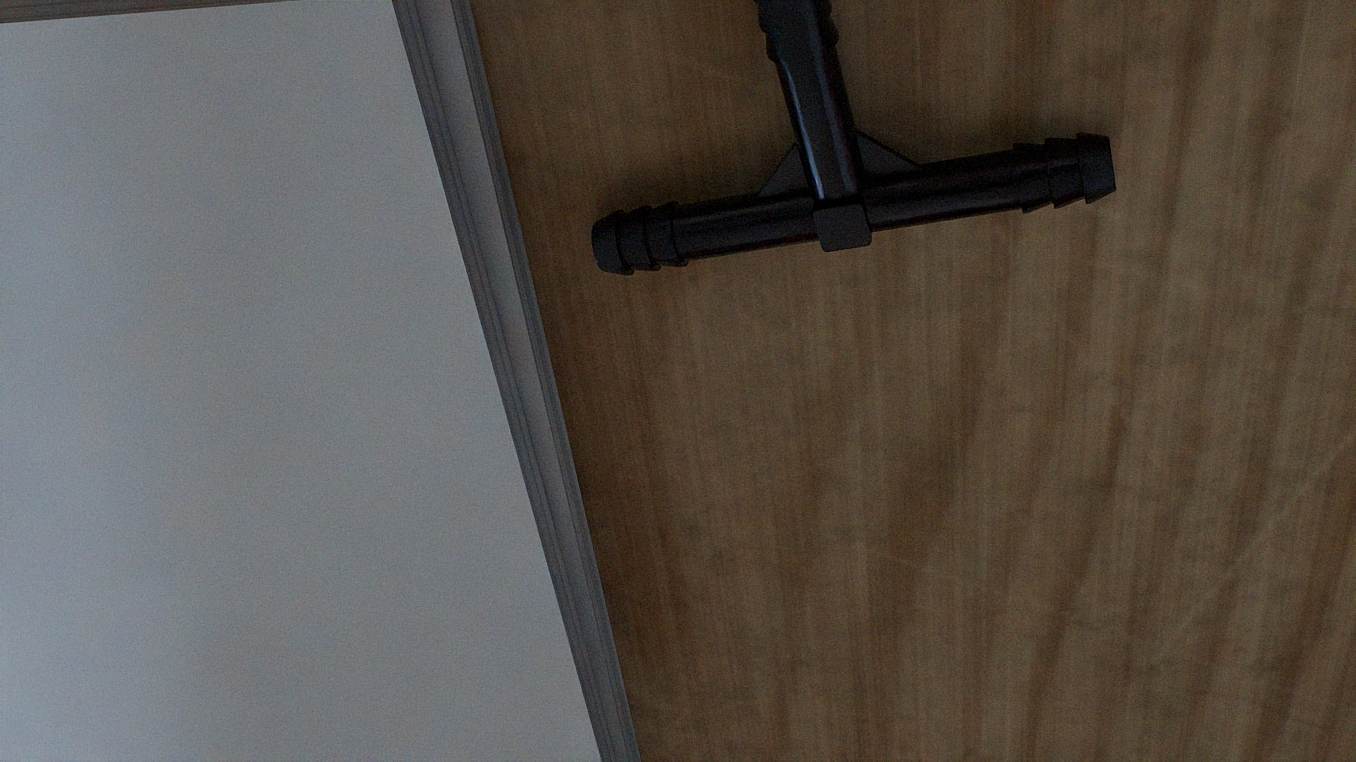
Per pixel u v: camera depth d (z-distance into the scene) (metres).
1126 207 0.113
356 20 0.103
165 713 0.156
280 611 0.143
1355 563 0.132
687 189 0.117
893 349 0.124
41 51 0.108
